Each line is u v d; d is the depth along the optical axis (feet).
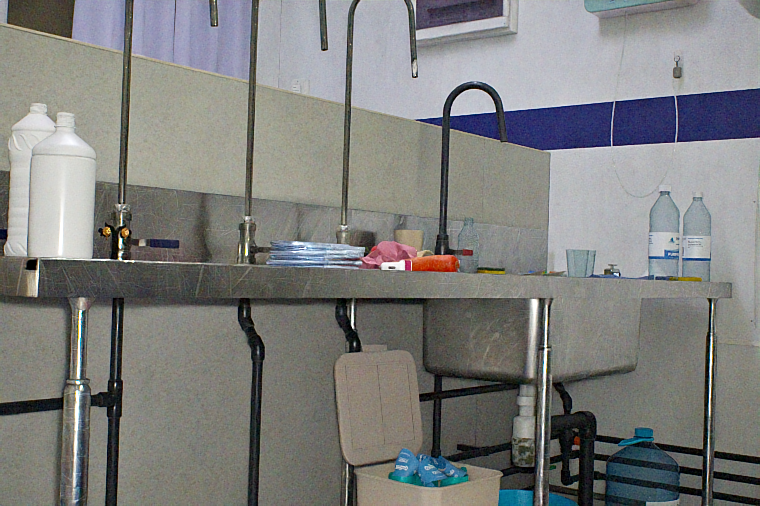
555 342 7.417
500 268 9.186
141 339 6.581
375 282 5.171
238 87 7.235
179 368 6.838
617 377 10.302
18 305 5.870
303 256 5.711
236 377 7.259
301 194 7.777
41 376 5.997
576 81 10.722
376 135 8.501
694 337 9.800
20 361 5.885
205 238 6.885
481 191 9.811
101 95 6.308
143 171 6.575
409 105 12.148
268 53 13.432
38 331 5.977
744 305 9.499
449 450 9.434
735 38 9.643
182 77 6.824
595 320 7.923
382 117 8.563
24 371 5.907
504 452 10.220
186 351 6.885
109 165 6.363
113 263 3.884
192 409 6.934
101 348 6.334
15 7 17.555
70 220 4.691
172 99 6.758
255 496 6.719
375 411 7.095
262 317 7.459
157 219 6.556
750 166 9.509
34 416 5.963
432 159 9.152
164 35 11.799
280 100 7.579
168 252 6.632
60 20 18.275
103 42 11.091
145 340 6.607
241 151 7.268
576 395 10.592
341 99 12.858
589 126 10.605
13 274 3.728
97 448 6.319
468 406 9.680
